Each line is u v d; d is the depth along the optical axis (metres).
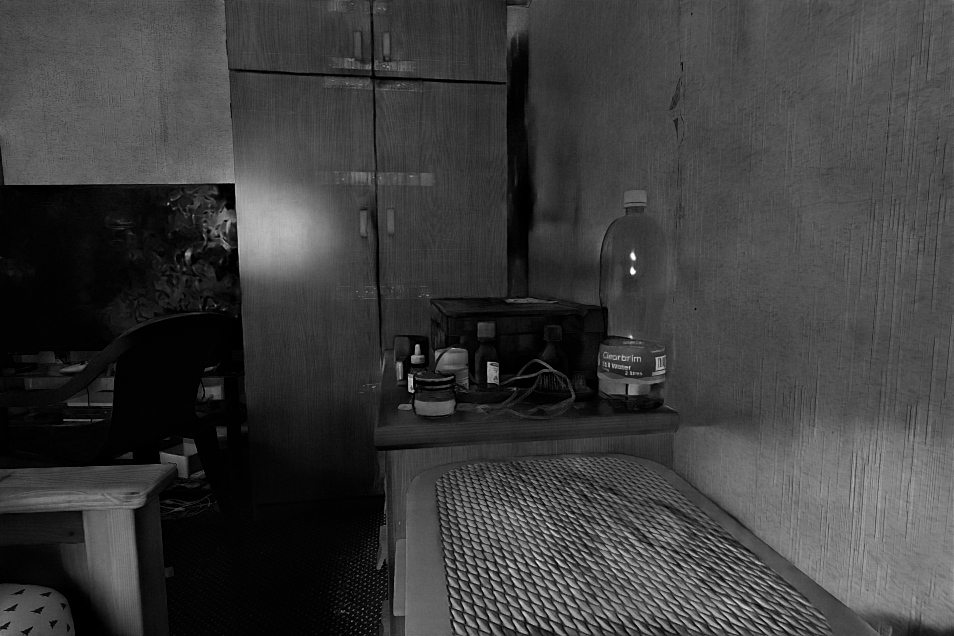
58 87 2.231
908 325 0.684
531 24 2.464
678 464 1.256
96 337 1.996
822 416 0.826
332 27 1.698
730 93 1.031
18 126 2.223
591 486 0.579
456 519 0.512
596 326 0.926
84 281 1.974
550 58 2.184
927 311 0.659
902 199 0.688
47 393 1.242
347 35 1.708
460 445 0.702
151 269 1.968
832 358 0.804
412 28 1.737
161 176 2.330
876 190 0.724
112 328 1.992
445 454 0.706
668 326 1.287
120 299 1.980
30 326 1.993
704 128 1.120
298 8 1.676
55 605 0.668
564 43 2.005
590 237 1.785
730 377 1.052
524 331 0.903
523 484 0.586
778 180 0.908
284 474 1.821
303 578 1.500
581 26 1.823
